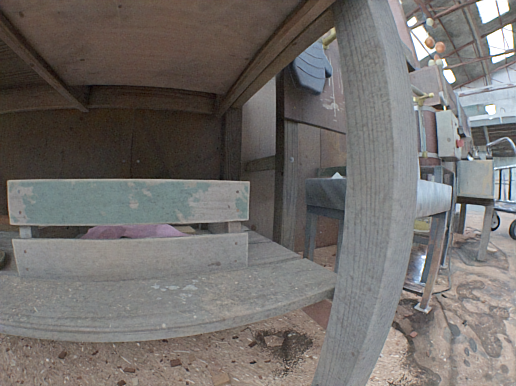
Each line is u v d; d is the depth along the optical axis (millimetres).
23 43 165
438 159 632
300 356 356
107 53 290
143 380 254
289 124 579
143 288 242
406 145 170
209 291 254
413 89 819
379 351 200
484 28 2547
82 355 265
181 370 296
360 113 198
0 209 459
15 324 102
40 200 193
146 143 713
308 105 582
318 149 1053
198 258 302
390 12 169
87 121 607
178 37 283
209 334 420
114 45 271
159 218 273
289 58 389
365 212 198
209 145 816
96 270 234
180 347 357
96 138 630
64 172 586
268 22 251
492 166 540
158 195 270
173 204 280
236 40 302
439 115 584
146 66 366
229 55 351
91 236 319
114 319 165
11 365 151
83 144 610
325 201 470
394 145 162
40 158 535
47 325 122
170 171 760
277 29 262
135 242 259
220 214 313
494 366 143
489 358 168
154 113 713
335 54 629
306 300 244
